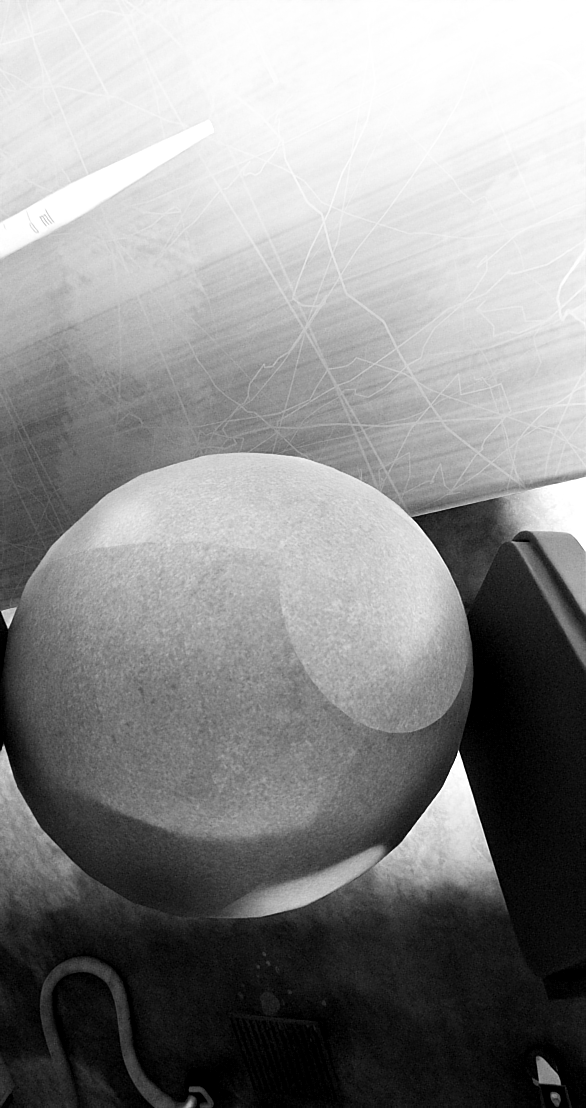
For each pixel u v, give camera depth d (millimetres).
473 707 67
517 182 108
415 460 127
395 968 1288
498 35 103
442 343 119
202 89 121
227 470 54
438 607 50
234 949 1431
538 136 105
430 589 50
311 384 130
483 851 1142
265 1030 1465
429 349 120
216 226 127
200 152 124
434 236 114
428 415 124
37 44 129
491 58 104
